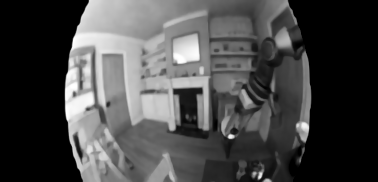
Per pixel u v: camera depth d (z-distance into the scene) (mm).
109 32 1440
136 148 1621
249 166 348
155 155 1497
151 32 2400
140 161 1315
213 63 2220
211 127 2177
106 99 1643
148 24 1930
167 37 2168
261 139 1409
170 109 2468
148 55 2693
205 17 1740
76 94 669
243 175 329
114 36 1677
